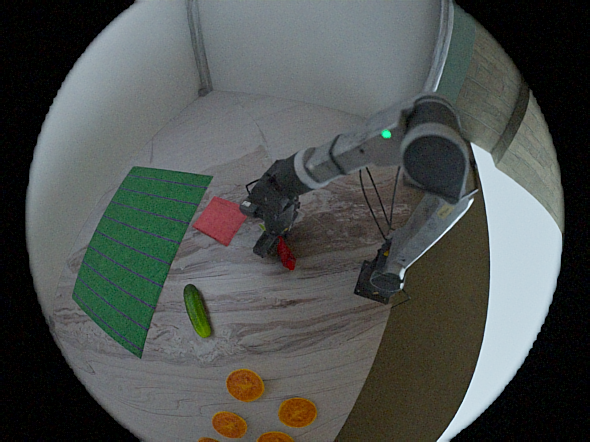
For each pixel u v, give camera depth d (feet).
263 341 1.442
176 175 2.242
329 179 0.887
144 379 1.168
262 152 2.402
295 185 0.982
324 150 0.848
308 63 2.422
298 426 1.028
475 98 5.807
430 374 3.403
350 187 2.147
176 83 2.624
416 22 1.370
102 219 1.951
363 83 2.377
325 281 1.680
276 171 1.049
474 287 4.378
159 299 1.563
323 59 2.299
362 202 2.056
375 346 1.402
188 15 1.926
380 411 3.090
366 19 1.623
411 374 3.481
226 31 2.261
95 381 0.957
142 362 1.252
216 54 2.661
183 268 1.717
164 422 0.960
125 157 2.347
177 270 1.705
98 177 1.999
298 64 2.482
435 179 0.543
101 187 2.097
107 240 1.814
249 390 1.177
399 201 2.067
